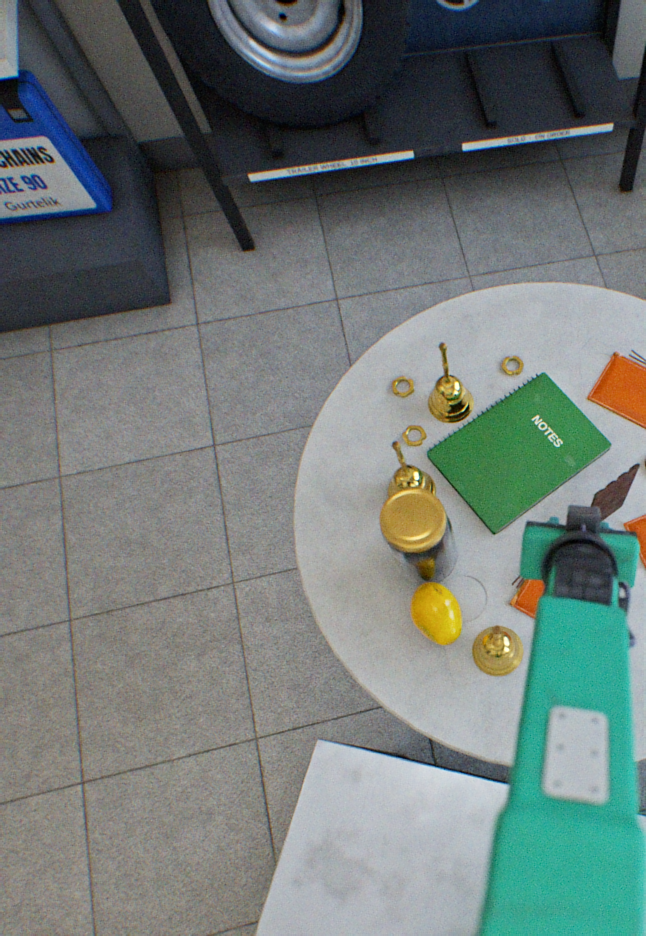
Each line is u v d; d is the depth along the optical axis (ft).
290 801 3.984
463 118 4.752
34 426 4.544
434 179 5.400
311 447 2.795
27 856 3.795
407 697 2.533
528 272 5.198
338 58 4.217
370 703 4.181
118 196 4.585
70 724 4.015
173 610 4.256
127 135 4.794
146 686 4.111
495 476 2.774
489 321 3.035
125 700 4.078
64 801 3.891
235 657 4.200
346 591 2.632
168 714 4.073
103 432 4.568
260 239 5.113
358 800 2.445
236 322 4.888
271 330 4.889
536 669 1.281
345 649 2.567
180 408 4.660
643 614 2.692
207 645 4.209
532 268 5.212
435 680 2.558
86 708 4.048
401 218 5.263
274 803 3.974
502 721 2.533
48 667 4.100
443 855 2.413
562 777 1.052
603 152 5.614
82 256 4.427
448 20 4.743
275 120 4.456
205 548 4.386
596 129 4.858
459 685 2.559
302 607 4.322
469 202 5.357
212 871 3.844
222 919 3.777
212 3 3.755
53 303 4.602
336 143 4.604
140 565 4.323
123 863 3.821
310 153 4.563
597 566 1.715
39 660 4.108
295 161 4.534
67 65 4.247
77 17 4.145
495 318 3.042
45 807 3.875
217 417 4.660
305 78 4.274
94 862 3.812
